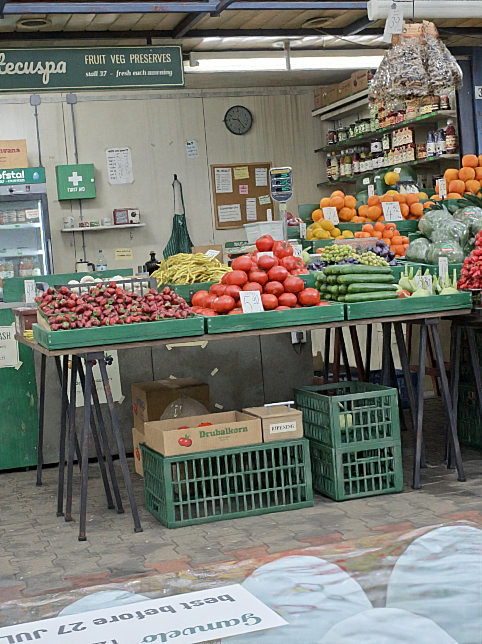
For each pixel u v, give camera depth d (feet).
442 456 16.624
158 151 29.651
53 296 13.847
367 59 22.412
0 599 11.041
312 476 14.983
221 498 13.639
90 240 29.170
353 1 18.776
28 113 28.526
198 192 30.050
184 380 17.083
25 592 11.221
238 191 30.368
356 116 29.909
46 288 14.355
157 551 12.429
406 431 19.100
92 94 29.027
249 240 20.178
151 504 14.355
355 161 28.552
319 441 14.528
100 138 29.142
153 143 29.599
